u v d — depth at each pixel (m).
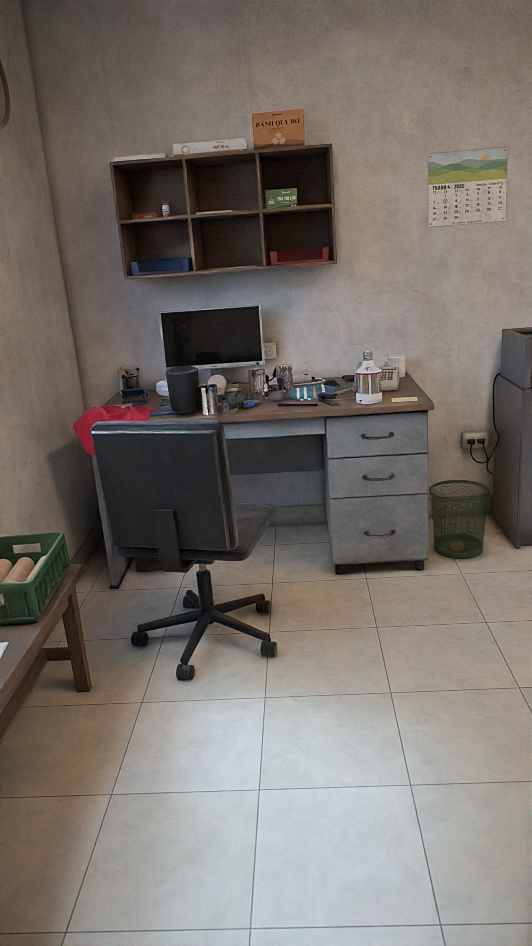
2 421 2.521
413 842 1.679
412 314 3.281
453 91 2.988
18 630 1.939
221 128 3.067
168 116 3.060
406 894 1.548
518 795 1.794
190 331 3.191
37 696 2.356
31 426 2.786
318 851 1.675
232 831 1.751
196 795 1.875
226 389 3.223
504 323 3.277
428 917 1.493
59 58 3.006
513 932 1.447
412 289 3.246
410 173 3.094
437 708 2.144
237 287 3.273
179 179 3.133
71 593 2.240
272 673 2.383
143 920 1.535
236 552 2.254
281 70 2.988
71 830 1.792
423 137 3.047
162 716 2.205
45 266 3.045
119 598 2.986
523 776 1.854
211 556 2.275
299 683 2.318
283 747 2.029
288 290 3.268
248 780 1.914
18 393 2.677
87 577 3.206
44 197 3.082
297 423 2.802
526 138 3.033
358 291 3.258
